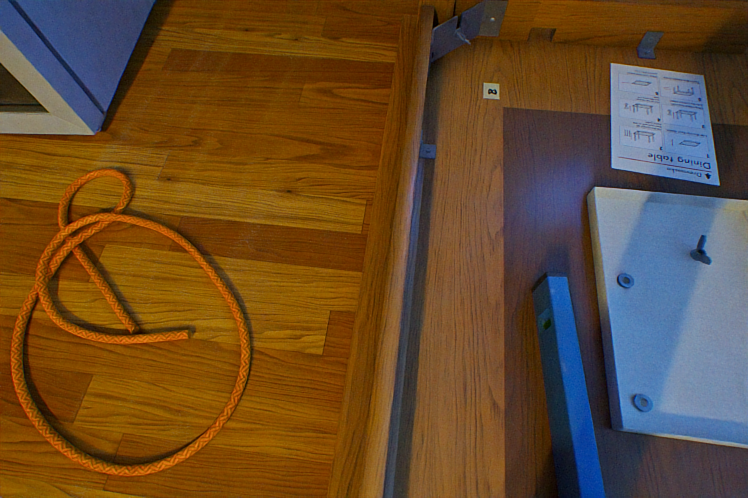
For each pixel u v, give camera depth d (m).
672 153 0.572
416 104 0.531
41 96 0.560
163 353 0.493
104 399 0.471
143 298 0.524
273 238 0.557
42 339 0.504
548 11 0.632
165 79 0.697
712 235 0.514
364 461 0.354
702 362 0.447
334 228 0.561
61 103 0.570
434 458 0.416
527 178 0.561
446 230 0.530
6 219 0.582
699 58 0.652
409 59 0.670
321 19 0.754
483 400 0.439
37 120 0.603
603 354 0.456
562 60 0.659
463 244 0.520
